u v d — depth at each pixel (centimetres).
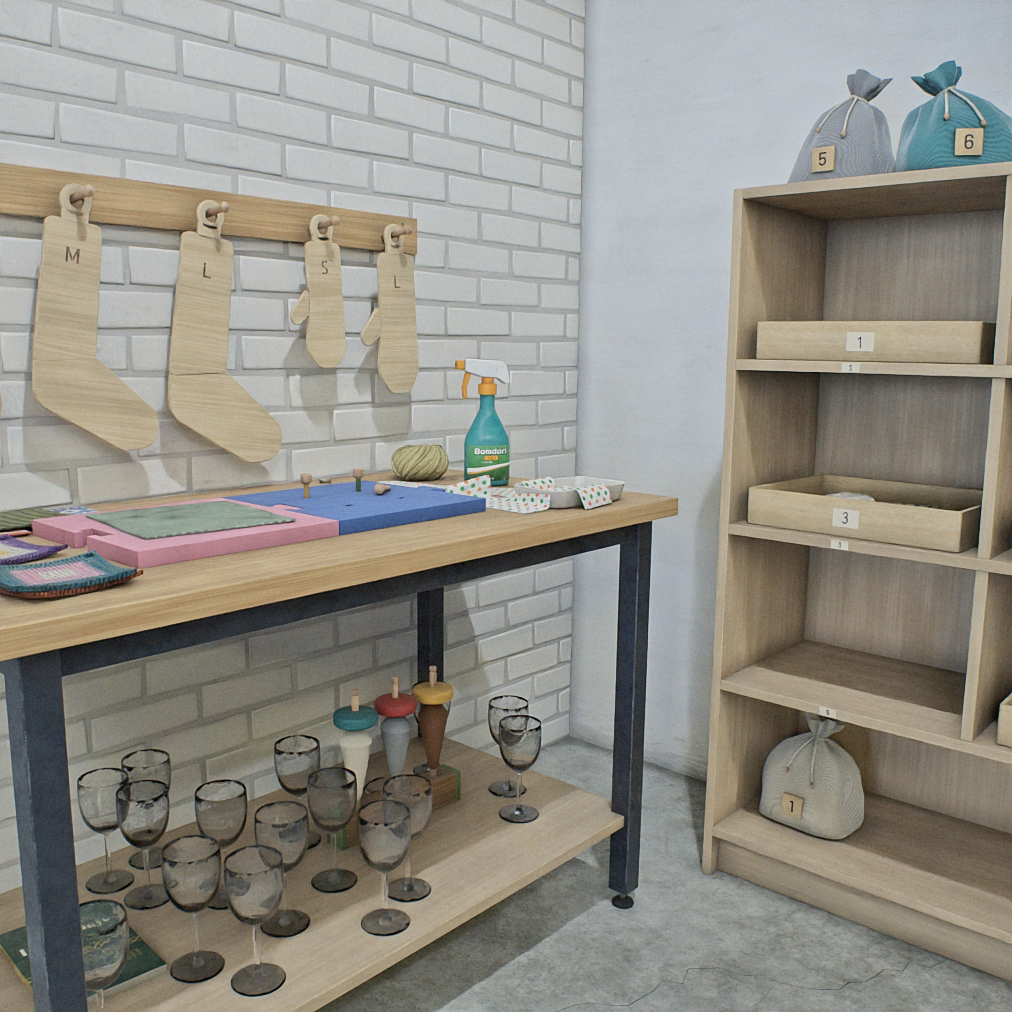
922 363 149.5
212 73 157.1
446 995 149.0
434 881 148.5
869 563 193.4
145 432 149.3
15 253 137.6
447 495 150.0
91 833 156.4
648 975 154.4
